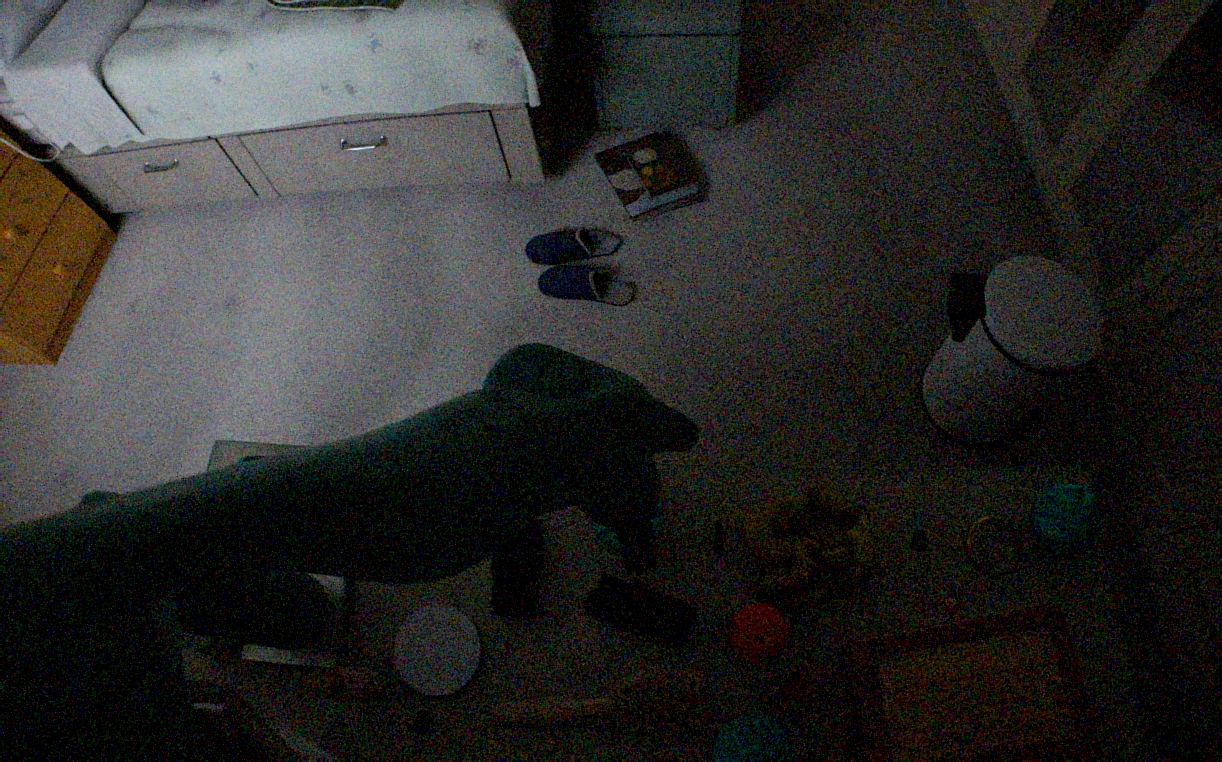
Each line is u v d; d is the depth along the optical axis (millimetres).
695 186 1880
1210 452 1094
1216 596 1067
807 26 2235
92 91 1546
